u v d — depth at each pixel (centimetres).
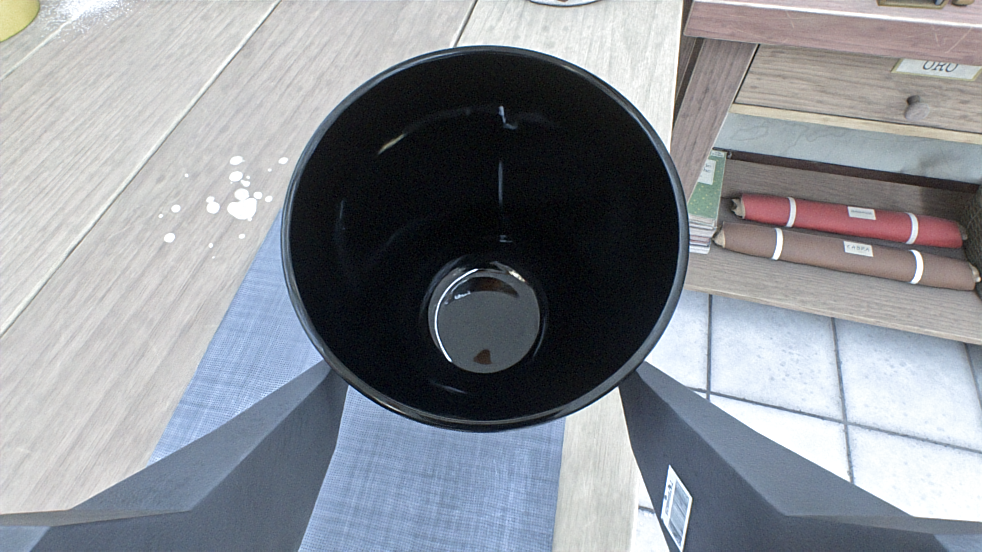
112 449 25.8
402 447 25.0
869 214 115.9
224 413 26.3
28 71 43.7
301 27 45.5
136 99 41.0
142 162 37.2
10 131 39.5
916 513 104.3
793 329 127.5
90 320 30.0
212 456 8.2
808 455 111.3
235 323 29.1
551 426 25.2
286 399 10.0
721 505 8.2
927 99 63.4
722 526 8.2
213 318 29.7
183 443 25.5
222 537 7.7
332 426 11.5
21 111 40.8
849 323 127.7
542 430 25.1
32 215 34.7
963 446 110.9
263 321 29.1
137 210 34.5
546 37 43.0
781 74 65.5
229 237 32.9
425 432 25.3
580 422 25.5
